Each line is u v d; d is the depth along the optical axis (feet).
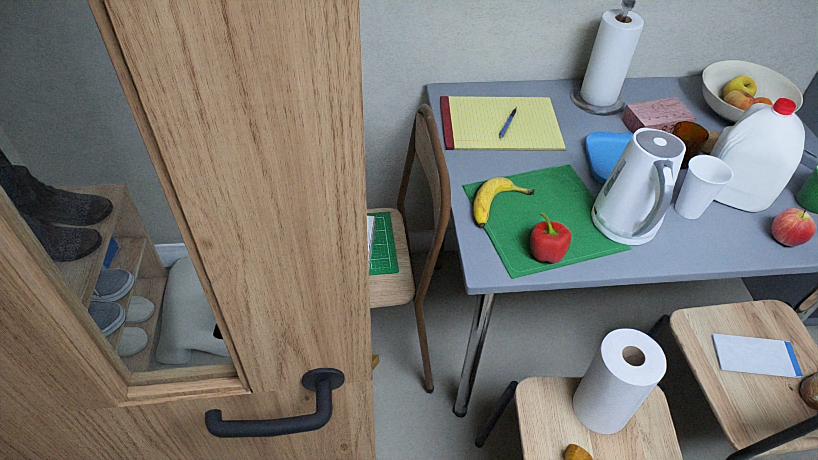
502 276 3.810
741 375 4.416
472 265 3.864
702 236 4.100
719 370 4.440
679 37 5.182
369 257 4.873
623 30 4.481
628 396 3.631
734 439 4.078
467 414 5.706
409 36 4.922
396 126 5.636
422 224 6.757
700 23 5.093
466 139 4.692
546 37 5.055
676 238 4.080
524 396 4.253
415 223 6.732
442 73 5.232
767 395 4.311
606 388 3.691
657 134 3.719
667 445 4.037
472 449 5.476
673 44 5.232
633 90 5.271
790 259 3.982
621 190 3.808
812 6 5.066
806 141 4.859
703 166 4.116
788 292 6.158
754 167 3.989
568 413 4.174
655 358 3.640
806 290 5.902
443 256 7.030
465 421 5.658
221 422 2.134
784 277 6.206
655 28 5.089
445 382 5.927
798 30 5.242
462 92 5.166
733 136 3.994
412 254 7.036
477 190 4.331
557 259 3.787
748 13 5.061
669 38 5.180
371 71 5.144
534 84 5.284
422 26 4.863
